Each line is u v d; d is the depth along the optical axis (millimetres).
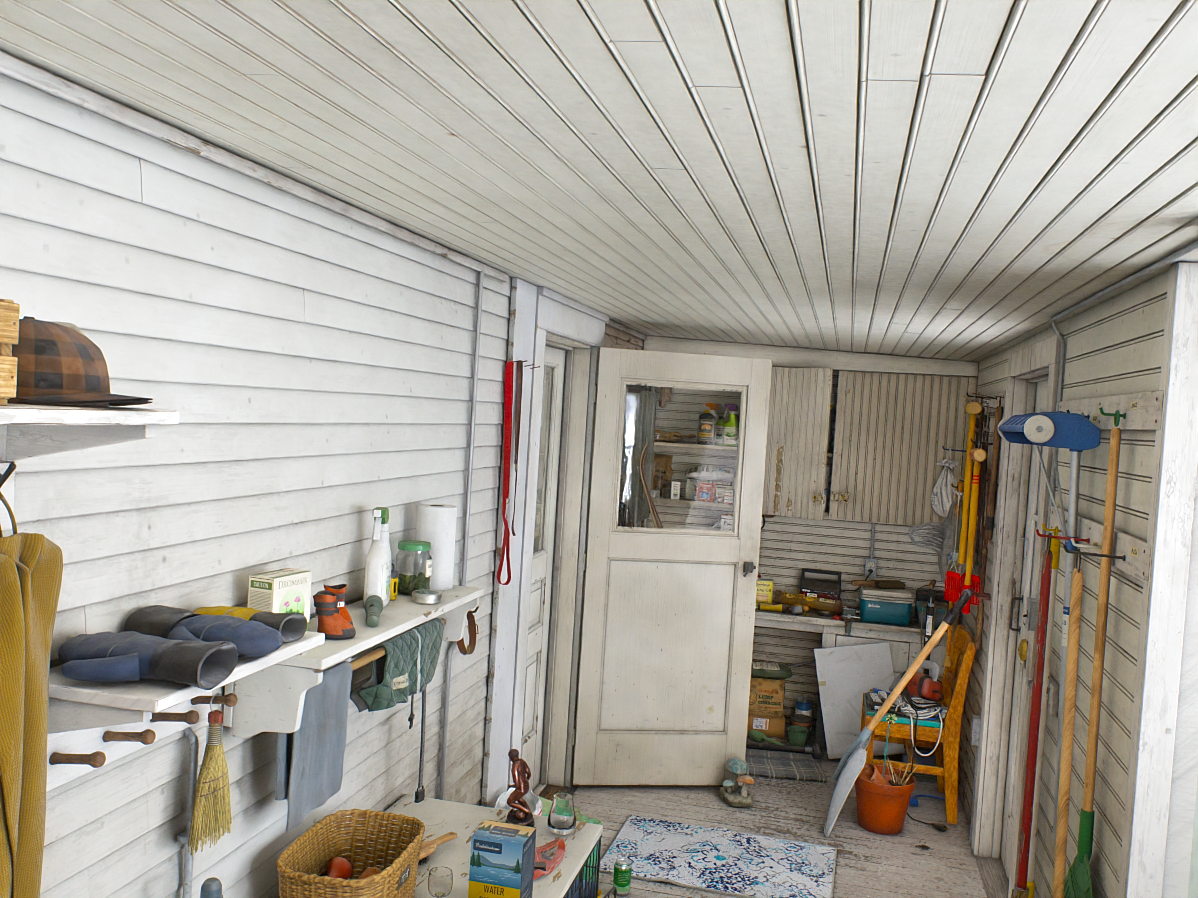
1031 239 2104
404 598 2750
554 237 2686
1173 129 1309
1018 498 4368
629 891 3895
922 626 5646
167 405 1886
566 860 2676
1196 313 2166
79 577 1700
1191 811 2205
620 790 4963
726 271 3017
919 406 5733
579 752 4914
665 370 4896
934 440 5718
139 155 1764
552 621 4925
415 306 2913
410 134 1723
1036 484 4232
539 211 2324
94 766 1608
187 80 1522
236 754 2190
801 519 6170
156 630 1784
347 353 2540
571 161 1802
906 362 5732
